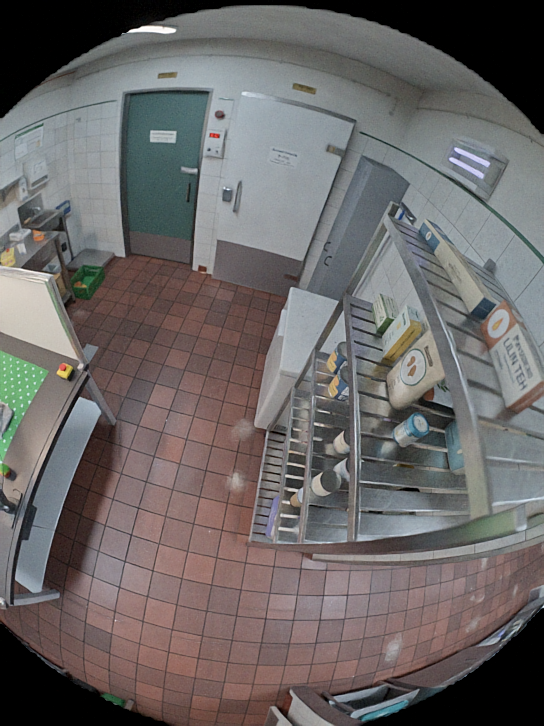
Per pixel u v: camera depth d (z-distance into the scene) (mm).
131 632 1078
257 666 1103
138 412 2011
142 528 1543
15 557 670
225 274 3022
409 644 1244
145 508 1627
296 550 771
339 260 2109
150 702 652
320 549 616
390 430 667
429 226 632
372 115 1497
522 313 603
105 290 2658
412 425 587
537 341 534
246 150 1885
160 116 1716
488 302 431
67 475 1395
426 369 601
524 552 1789
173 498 1718
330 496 870
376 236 774
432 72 626
